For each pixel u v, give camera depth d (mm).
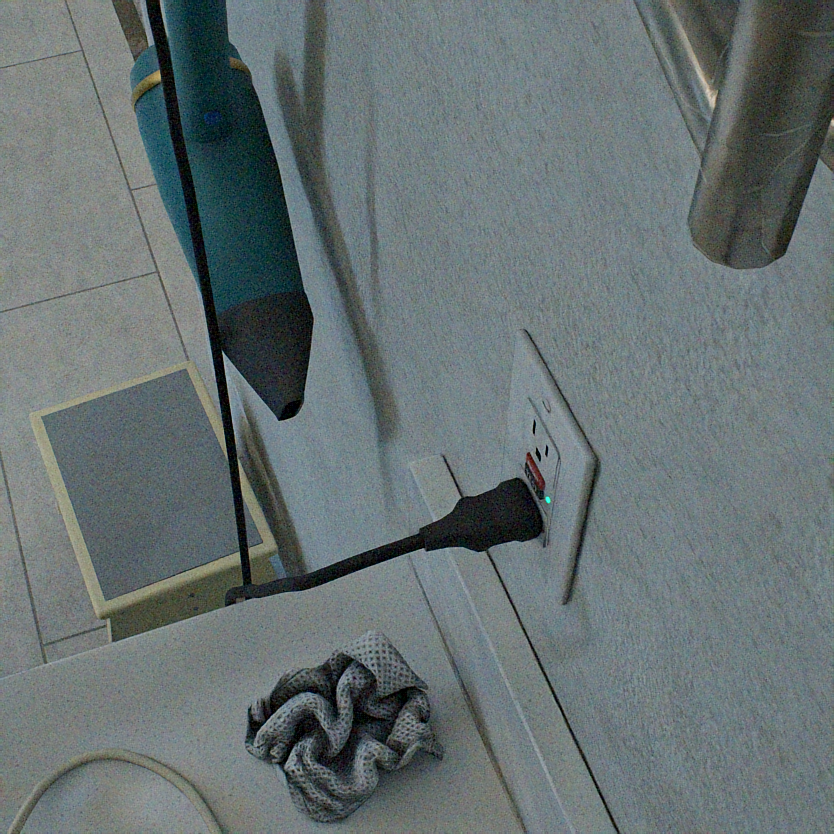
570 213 441
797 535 350
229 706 739
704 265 357
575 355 476
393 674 712
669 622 461
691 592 433
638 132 373
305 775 693
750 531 377
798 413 331
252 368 816
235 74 837
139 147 2309
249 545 1588
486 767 719
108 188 2246
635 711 526
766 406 346
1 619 1749
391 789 711
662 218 374
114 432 1688
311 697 704
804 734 380
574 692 605
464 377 635
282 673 751
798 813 400
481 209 534
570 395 494
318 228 896
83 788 710
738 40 136
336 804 693
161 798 707
